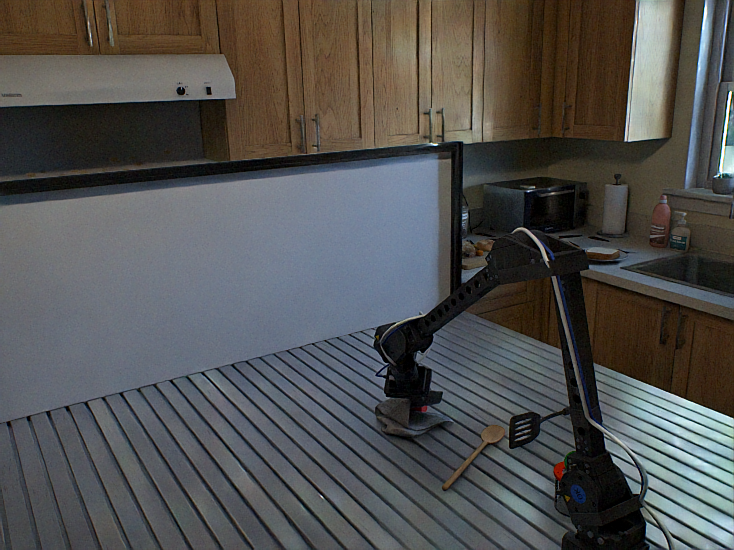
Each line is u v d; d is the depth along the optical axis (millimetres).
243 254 1918
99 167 2391
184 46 2158
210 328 1914
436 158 2221
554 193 3026
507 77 2874
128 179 1668
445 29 2658
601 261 2630
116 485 1385
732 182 2692
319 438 1547
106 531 1241
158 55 2069
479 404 1687
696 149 2842
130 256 1743
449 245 2340
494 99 2866
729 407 2201
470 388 1777
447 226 2315
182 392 1805
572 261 1014
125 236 1725
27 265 1614
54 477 1421
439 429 1571
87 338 1731
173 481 1394
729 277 2595
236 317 1951
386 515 1264
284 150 2419
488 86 2825
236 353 1978
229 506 1305
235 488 1378
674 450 1455
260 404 1721
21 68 1861
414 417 1597
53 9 1953
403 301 2283
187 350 1891
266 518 1265
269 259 1967
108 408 1749
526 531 1208
